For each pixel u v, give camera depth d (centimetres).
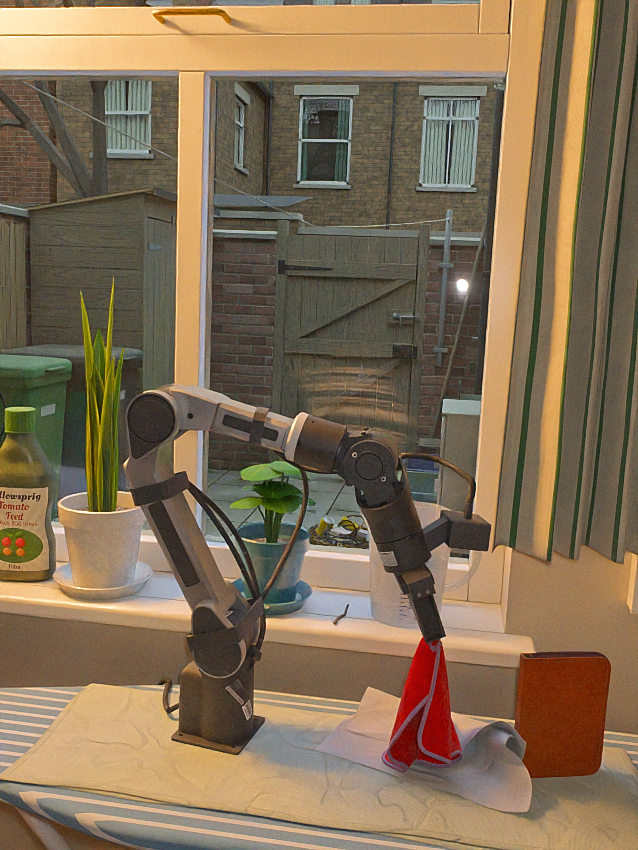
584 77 91.5
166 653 126.2
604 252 94.3
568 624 115.6
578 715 96.8
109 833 86.4
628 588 113.5
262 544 117.5
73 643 128.5
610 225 94.0
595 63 96.5
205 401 95.7
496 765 97.2
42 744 100.0
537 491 100.2
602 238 94.3
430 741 95.1
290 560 119.4
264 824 87.5
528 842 85.8
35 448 126.7
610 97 93.3
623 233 99.0
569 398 101.5
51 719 106.5
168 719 107.2
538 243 99.3
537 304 100.0
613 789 95.8
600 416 103.8
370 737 104.7
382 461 92.9
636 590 110.0
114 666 128.0
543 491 99.4
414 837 86.2
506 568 121.7
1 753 98.5
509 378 99.1
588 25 90.8
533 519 100.9
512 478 103.5
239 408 96.2
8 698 111.3
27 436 126.1
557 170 96.1
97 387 121.1
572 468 100.5
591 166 97.2
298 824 87.7
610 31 93.8
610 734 108.7
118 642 127.2
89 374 123.8
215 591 100.1
